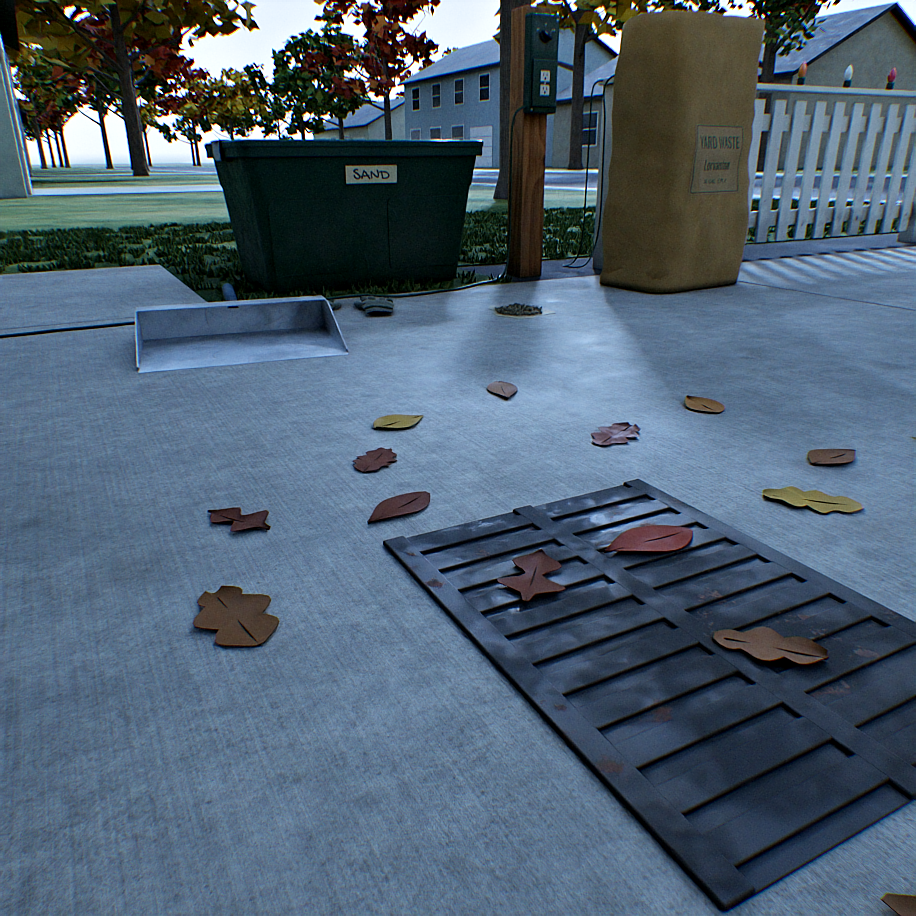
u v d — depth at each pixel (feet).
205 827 1.442
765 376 4.381
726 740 1.636
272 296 7.267
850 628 2.021
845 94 10.017
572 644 1.946
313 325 5.759
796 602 2.121
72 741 1.660
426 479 3.009
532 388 4.193
